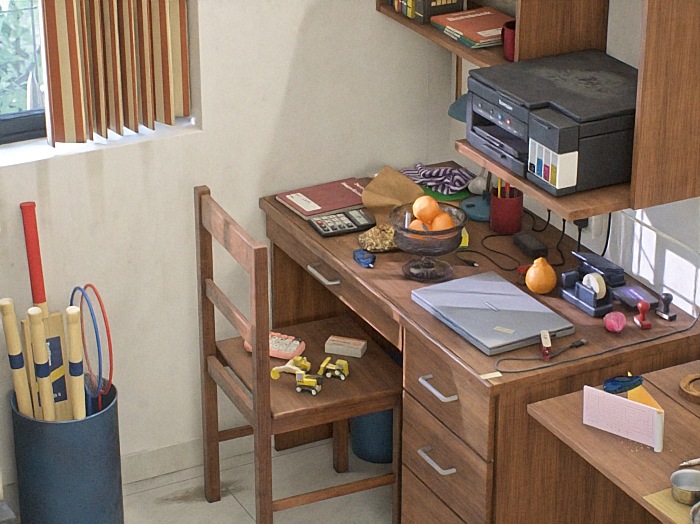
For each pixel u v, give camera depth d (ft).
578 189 12.915
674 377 12.940
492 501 13.307
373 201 15.085
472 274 14.468
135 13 15.013
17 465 15.180
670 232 13.878
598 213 12.777
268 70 15.536
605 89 13.210
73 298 15.091
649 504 11.465
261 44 15.416
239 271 16.133
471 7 15.599
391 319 14.083
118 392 16.018
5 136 15.152
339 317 16.025
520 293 13.974
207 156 15.569
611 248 14.634
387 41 15.969
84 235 15.308
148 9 14.860
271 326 16.500
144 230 15.550
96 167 15.131
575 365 13.113
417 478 14.209
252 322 14.194
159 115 15.429
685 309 13.895
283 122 15.787
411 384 13.987
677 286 13.931
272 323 16.383
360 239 14.965
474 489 13.391
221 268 16.037
